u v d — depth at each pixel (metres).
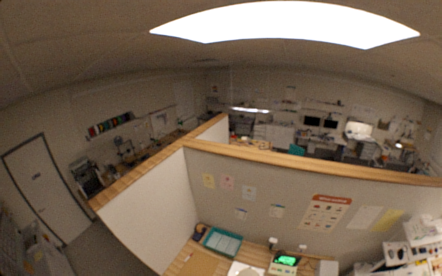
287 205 0.927
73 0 0.122
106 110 2.316
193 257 1.144
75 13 0.172
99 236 1.810
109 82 2.243
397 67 0.609
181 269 1.012
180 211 1.169
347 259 0.889
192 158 1.115
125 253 1.666
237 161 0.950
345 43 0.615
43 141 1.205
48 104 1.217
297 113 4.504
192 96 4.946
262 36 0.831
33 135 1.019
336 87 3.619
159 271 0.905
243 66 4.621
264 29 0.671
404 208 0.494
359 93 3.311
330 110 3.972
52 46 0.251
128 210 0.681
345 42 0.597
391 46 0.343
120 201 0.634
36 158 1.071
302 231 0.970
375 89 2.980
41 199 1.075
